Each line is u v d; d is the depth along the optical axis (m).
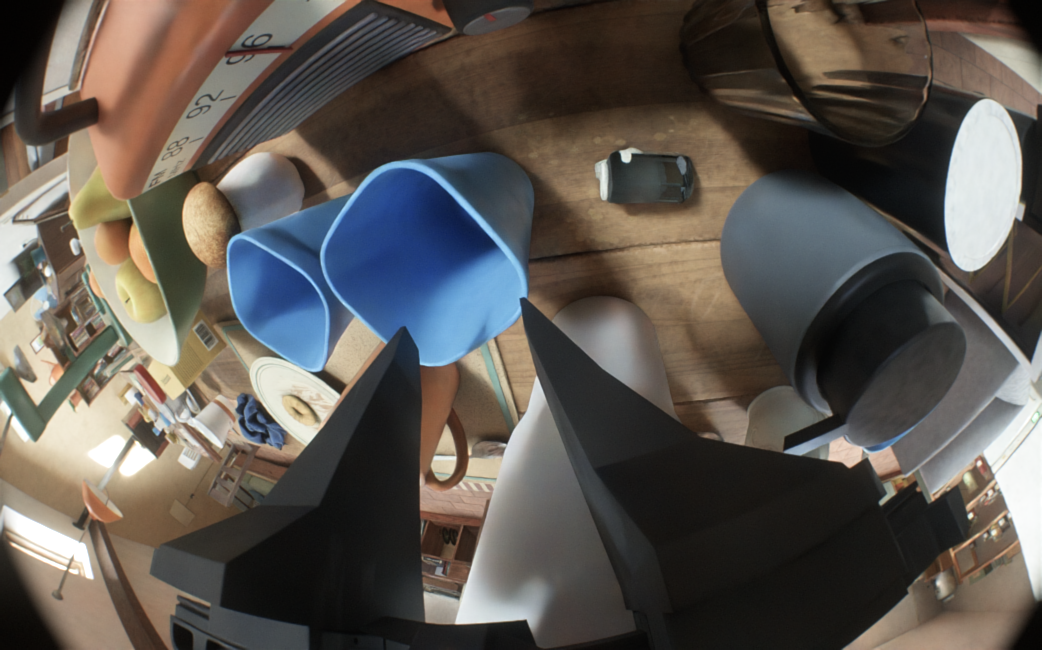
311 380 0.289
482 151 0.169
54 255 0.592
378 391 0.071
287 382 0.314
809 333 0.087
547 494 0.104
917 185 0.064
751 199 0.132
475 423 0.305
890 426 0.073
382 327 0.122
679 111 0.140
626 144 0.156
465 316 0.140
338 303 0.126
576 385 0.060
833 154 0.112
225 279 0.255
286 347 0.145
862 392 0.067
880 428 0.074
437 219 0.171
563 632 0.064
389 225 0.136
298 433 0.375
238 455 3.256
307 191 0.192
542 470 0.113
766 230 0.117
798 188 0.110
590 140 0.158
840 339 0.080
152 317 0.188
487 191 0.105
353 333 0.261
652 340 0.190
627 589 0.050
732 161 0.149
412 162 0.081
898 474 1.745
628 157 0.139
